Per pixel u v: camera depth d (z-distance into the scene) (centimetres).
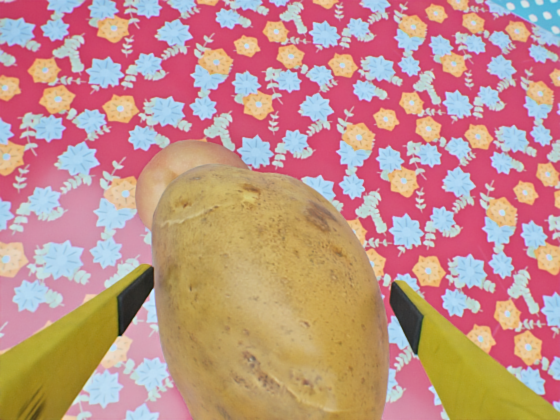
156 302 13.7
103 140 32.7
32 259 29.4
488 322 33.1
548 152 38.9
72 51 34.6
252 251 11.7
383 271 33.0
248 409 11.3
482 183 36.8
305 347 10.8
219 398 11.7
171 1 37.5
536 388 32.1
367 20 40.3
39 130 32.2
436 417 30.4
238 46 37.2
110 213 31.1
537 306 34.2
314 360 10.8
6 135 31.7
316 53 38.2
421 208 35.2
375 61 39.0
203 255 12.1
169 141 33.5
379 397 12.1
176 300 12.3
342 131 36.2
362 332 11.8
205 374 11.7
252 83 36.3
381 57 39.2
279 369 10.8
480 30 42.1
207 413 12.3
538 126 39.6
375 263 33.1
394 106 37.8
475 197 36.3
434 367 9.7
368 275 13.2
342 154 35.6
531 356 32.8
